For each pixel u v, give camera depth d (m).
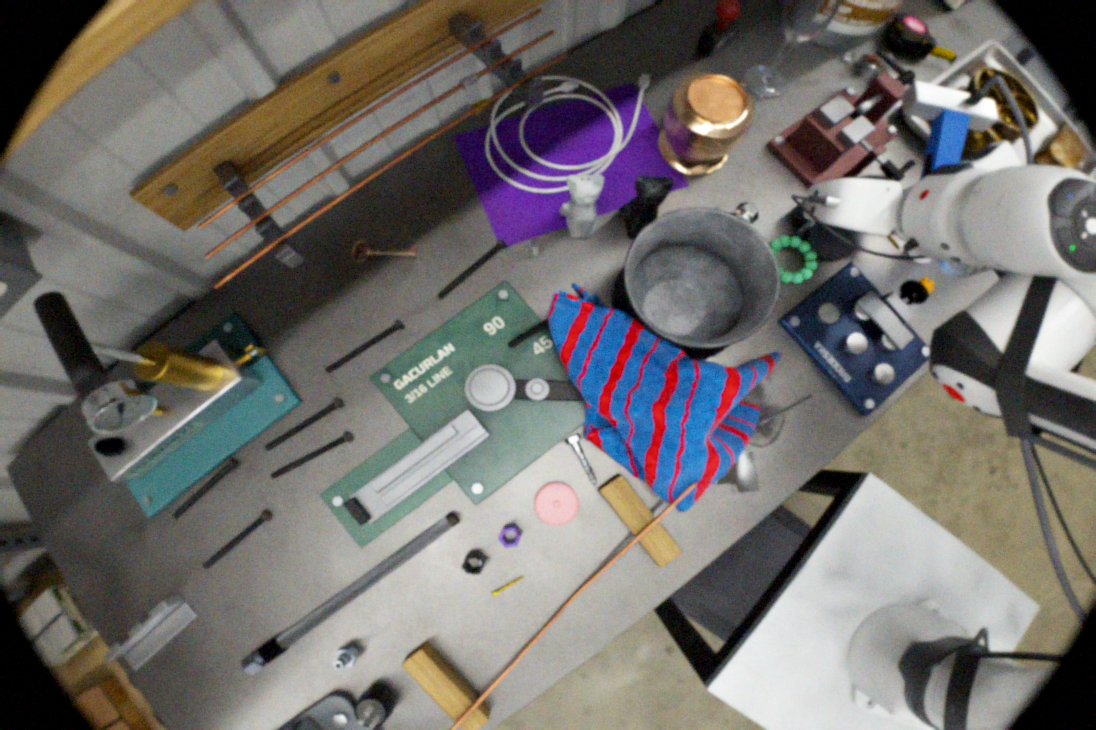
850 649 0.640
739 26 0.684
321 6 0.411
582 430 0.589
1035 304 0.340
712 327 0.591
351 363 0.599
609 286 0.618
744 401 0.597
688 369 0.518
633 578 0.564
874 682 0.592
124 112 0.369
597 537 0.571
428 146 0.645
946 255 0.411
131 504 0.568
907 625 0.601
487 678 0.544
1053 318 0.335
